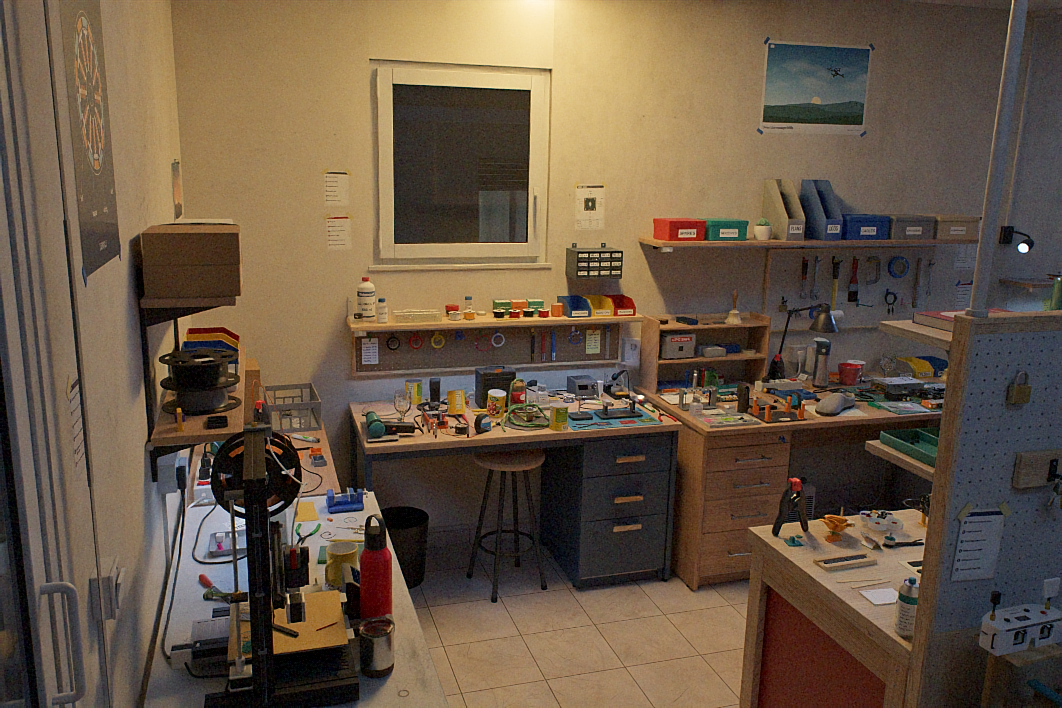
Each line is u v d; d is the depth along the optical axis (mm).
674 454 3710
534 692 3036
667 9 3928
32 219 1121
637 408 3858
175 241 2001
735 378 4452
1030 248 4639
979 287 1581
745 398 3800
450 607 3593
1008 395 1633
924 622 1723
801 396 3880
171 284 2015
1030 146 4679
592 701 2993
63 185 1168
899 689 1806
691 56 4009
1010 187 4697
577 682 3099
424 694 1784
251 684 1705
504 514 4233
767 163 4241
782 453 3749
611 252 3944
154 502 2190
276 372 3765
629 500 3663
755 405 3783
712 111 4098
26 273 1096
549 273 4034
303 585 1758
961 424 1623
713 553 3756
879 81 4325
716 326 4127
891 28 4281
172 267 2008
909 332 1727
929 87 4416
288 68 3518
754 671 2356
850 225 4194
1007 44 1498
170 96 3153
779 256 4346
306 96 3560
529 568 3949
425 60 3667
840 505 4762
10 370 1031
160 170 2692
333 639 1806
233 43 3440
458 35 3685
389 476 4018
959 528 1679
